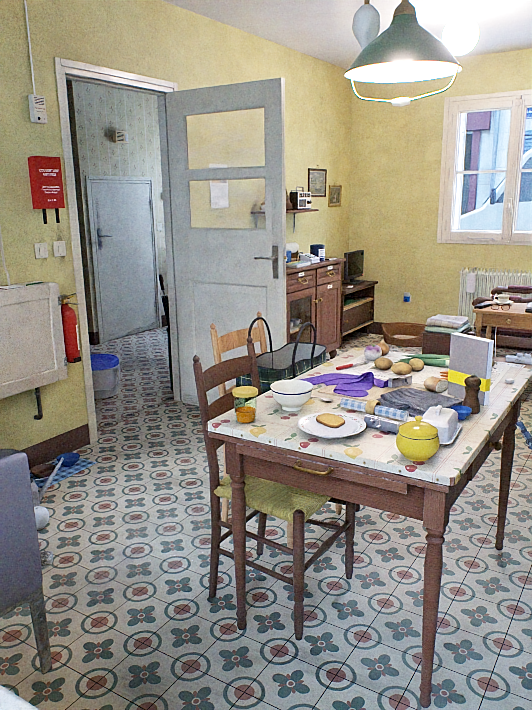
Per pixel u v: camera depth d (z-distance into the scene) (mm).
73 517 2837
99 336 6174
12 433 3217
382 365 2374
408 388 2106
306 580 2347
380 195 6092
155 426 3948
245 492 2079
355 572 2392
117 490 3093
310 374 2355
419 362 2354
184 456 3485
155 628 2099
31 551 1786
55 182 3184
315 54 5230
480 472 3230
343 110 5917
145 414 4169
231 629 2088
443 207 5786
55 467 2975
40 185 3110
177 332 4310
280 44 4864
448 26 3982
